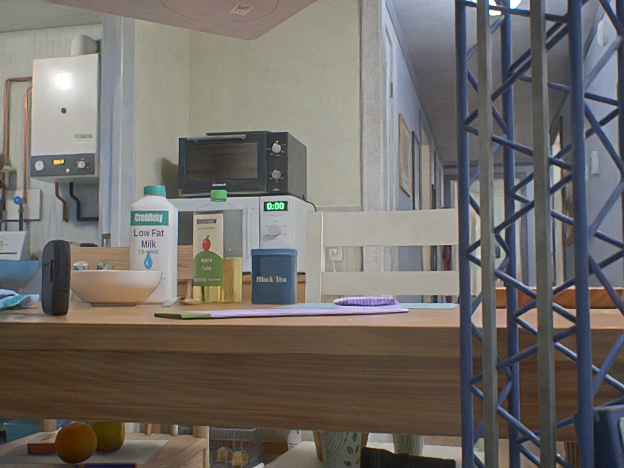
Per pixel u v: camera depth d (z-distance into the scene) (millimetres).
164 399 773
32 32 4309
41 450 1444
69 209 4177
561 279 6569
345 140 2919
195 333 696
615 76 3548
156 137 2768
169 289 1435
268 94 3005
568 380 684
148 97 2707
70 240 4163
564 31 506
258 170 2608
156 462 1377
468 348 577
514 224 611
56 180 4005
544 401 505
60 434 1353
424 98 5912
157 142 2776
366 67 2905
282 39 3007
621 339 505
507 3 624
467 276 581
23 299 1096
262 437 2738
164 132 2839
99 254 1736
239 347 685
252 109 3016
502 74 623
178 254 1696
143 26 2677
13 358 816
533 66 524
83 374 796
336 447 1204
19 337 738
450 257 8794
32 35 4307
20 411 810
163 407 772
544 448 504
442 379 710
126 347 711
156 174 2762
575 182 491
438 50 4703
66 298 855
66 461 1351
